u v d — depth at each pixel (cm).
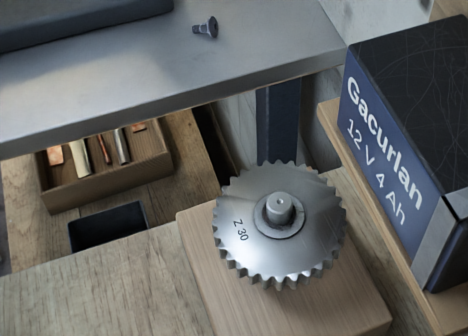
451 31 31.6
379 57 30.5
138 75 54.8
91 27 57.7
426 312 29.8
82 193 119.7
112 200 123.5
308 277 37.6
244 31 58.2
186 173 127.4
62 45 57.2
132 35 58.0
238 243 38.9
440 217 25.7
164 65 55.5
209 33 56.6
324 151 73.2
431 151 26.8
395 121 28.1
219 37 57.8
